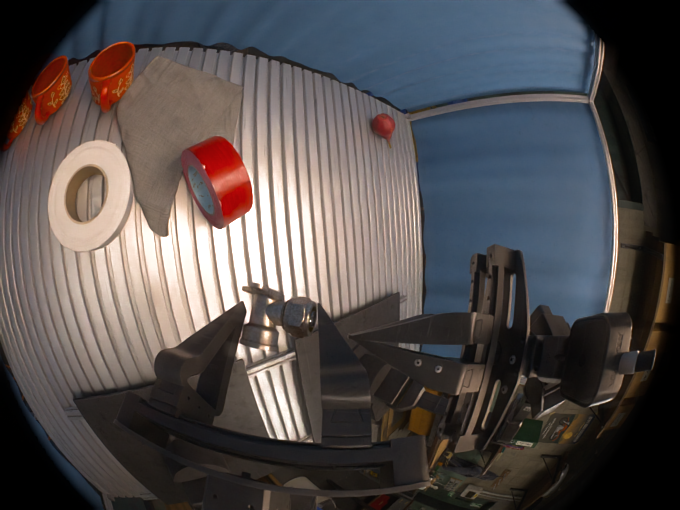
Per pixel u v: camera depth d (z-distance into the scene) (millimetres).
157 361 86
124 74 152
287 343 490
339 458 64
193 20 196
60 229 145
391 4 227
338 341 116
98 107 174
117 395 211
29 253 112
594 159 301
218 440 66
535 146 472
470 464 1476
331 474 1751
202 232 352
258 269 427
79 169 157
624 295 542
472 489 1346
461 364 112
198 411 91
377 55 413
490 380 127
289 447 68
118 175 207
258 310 143
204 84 292
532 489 675
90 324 212
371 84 547
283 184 463
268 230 436
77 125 152
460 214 740
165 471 225
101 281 231
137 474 177
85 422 147
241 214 311
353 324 571
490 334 123
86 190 199
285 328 138
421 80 510
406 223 759
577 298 422
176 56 255
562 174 418
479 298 154
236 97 351
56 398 108
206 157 239
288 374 480
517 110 470
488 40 258
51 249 159
